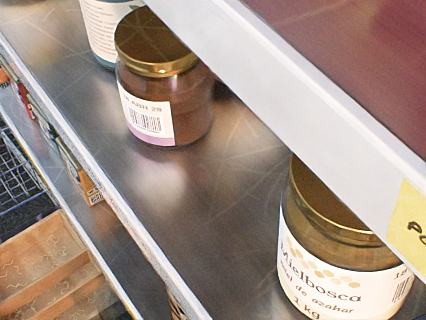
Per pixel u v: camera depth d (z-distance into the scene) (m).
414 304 0.464
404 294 0.432
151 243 0.502
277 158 0.549
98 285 1.179
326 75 0.187
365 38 0.196
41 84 0.615
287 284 0.447
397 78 0.185
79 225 0.872
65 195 0.904
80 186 0.913
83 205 0.893
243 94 0.227
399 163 0.167
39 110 0.886
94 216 0.881
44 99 0.602
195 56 0.492
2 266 1.221
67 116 0.588
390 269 0.383
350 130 0.179
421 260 0.179
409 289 0.438
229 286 0.478
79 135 0.574
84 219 0.879
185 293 0.475
